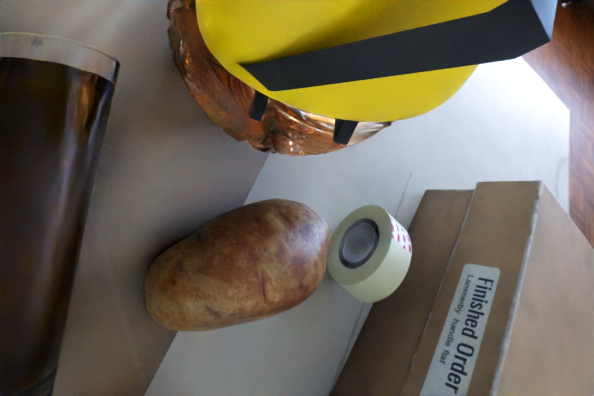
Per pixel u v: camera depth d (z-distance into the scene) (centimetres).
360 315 25.4
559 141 46.8
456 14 6.5
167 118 23.8
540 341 19.3
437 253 26.1
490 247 23.3
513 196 25.3
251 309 17.4
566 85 220.5
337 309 24.7
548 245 22.6
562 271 22.4
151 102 23.7
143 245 20.6
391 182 30.9
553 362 19.3
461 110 39.0
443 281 23.5
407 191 31.4
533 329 19.4
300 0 6.9
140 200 21.4
